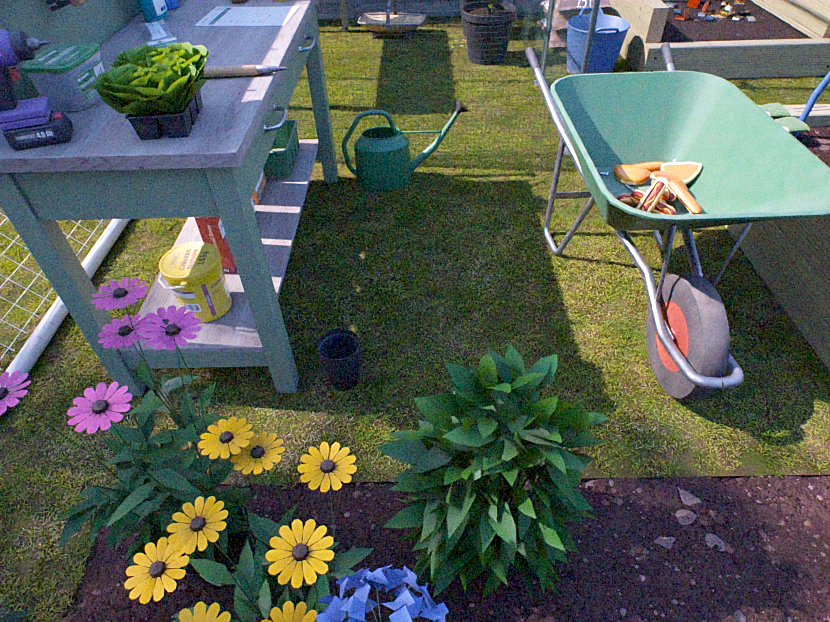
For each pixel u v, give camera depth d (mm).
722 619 1212
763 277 2059
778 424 1602
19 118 1117
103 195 1244
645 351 1821
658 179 1825
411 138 2984
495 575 1157
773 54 3366
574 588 1249
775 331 1855
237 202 1244
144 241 2351
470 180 2632
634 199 1762
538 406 918
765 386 1696
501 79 3550
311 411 1679
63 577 1335
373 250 2255
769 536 1355
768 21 3735
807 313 1828
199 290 1587
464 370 939
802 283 1848
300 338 1895
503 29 3579
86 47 1316
